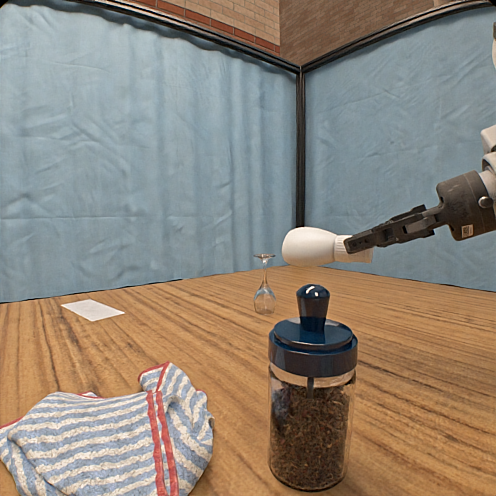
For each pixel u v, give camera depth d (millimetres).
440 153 915
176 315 671
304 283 998
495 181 297
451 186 323
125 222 956
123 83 898
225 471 242
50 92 779
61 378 388
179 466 213
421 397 339
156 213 1008
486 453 236
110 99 885
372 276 1108
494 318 600
